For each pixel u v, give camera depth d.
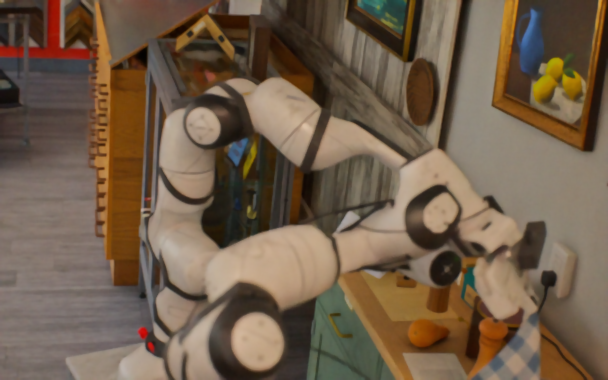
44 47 6.939
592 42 2.062
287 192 3.019
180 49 3.323
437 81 2.831
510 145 2.474
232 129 1.641
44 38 6.901
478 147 2.662
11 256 4.136
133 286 3.998
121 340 3.580
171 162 1.756
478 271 1.402
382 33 3.212
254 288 1.168
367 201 3.455
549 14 2.243
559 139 2.170
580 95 2.113
